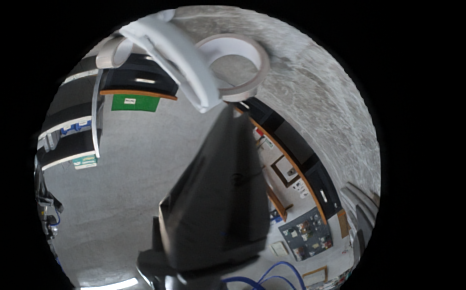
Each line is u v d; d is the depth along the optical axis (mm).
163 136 1501
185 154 1959
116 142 1006
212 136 61
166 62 91
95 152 564
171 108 1242
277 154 1321
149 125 1241
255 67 101
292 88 85
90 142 544
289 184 859
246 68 126
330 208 480
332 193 469
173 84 562
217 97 70
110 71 192
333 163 128
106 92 286
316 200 581
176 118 1443
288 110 185
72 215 506
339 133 53
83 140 490
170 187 1772
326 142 112
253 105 846
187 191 57
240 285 1121
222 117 54
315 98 57
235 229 57
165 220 61
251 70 123
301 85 60
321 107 59
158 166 1610
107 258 684
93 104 287
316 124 107
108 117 737
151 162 1504
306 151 1003
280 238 1408
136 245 1085
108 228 910
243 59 94
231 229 60
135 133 1160
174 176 1840
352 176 55
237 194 59
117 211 1088
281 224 1395
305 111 111
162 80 488
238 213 56
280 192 1371
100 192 935
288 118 244
